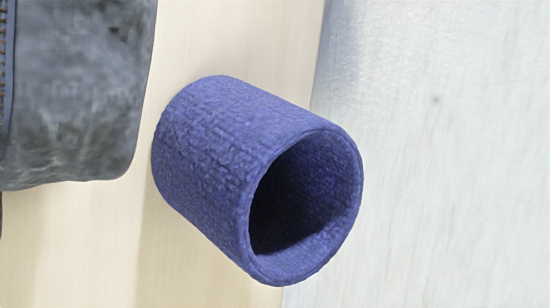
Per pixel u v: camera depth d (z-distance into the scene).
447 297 0.304
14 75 0.161
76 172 0.185
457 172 0.293
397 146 0.322
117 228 0.300
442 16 0.292
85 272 0.297
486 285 0.285
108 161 0.188
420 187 0.312
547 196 0.257
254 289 0.371
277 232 0.296
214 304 0.355
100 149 0.185
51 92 0.167
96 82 0.174
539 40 0.255
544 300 0.262
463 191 0.291
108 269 0.304
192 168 0.264
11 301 0.278
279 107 0.262
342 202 0.282
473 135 0.284
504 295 0.278
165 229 0.318
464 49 0.284
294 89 0.341
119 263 0.307
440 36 0.294
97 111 0.177
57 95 0.168
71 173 0.186
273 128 0.245
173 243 0.324
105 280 0.305
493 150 0.276
